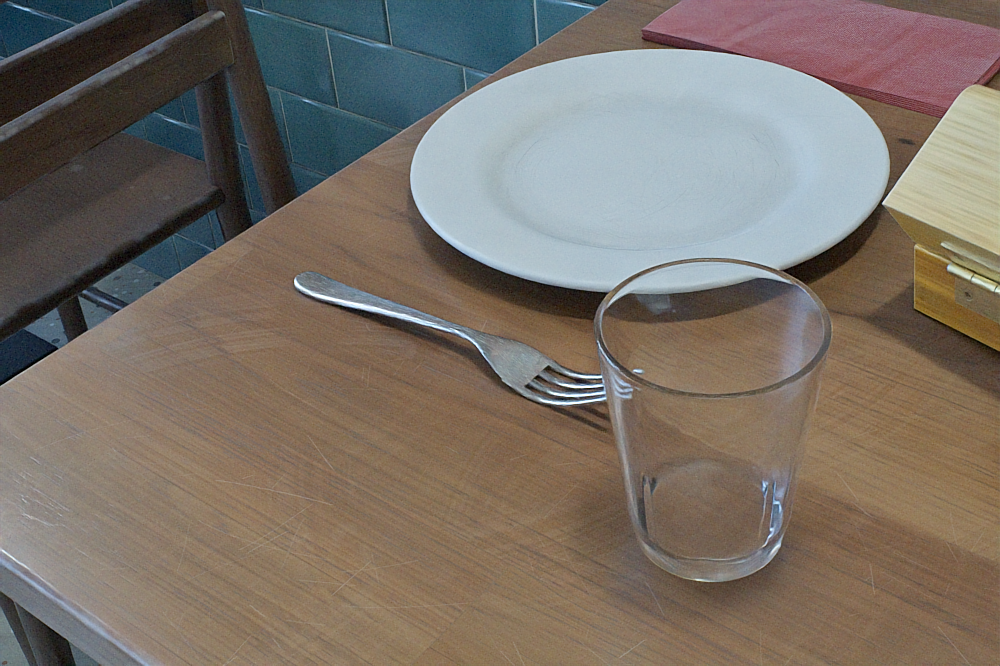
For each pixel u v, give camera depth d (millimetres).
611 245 660
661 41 860
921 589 483
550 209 691
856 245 661
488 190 704
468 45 1384
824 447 547
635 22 892
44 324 1989
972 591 480
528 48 1334
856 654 462
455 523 529
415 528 528
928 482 526
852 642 466
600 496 534
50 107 1021
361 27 1475
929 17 846
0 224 1321
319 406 594
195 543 531
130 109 1085
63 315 1731
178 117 1801
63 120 1031
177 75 1118
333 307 655
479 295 653
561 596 494
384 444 570
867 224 676
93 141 1062
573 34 885
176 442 582
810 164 699
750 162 713
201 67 1139
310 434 579
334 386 605
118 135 1455
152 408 602
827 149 704
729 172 707
